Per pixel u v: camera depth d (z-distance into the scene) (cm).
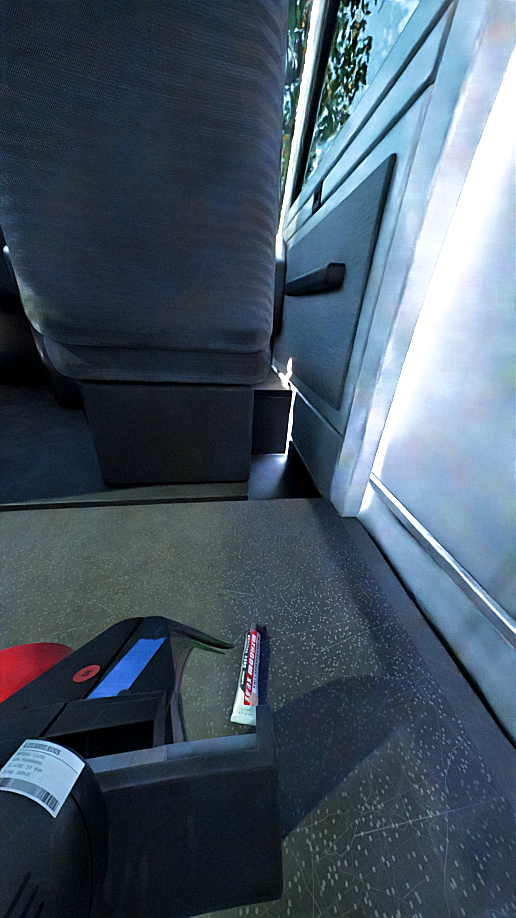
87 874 7.0
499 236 38.7
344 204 67.0
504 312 37.6
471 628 43.0
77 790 7.5
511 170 38.0
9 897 5.9
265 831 8.0
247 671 38.5
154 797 8.0
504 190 38.6
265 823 8.0
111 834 7.8
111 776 8.2
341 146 72.0
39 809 6.8
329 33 88.0
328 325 76.2
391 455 61.1
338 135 74.1
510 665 37.9
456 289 44.8
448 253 46.6
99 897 7.6
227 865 7.9
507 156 38.6
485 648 41.0
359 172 62.6
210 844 7.9
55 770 7.4
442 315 47.4
